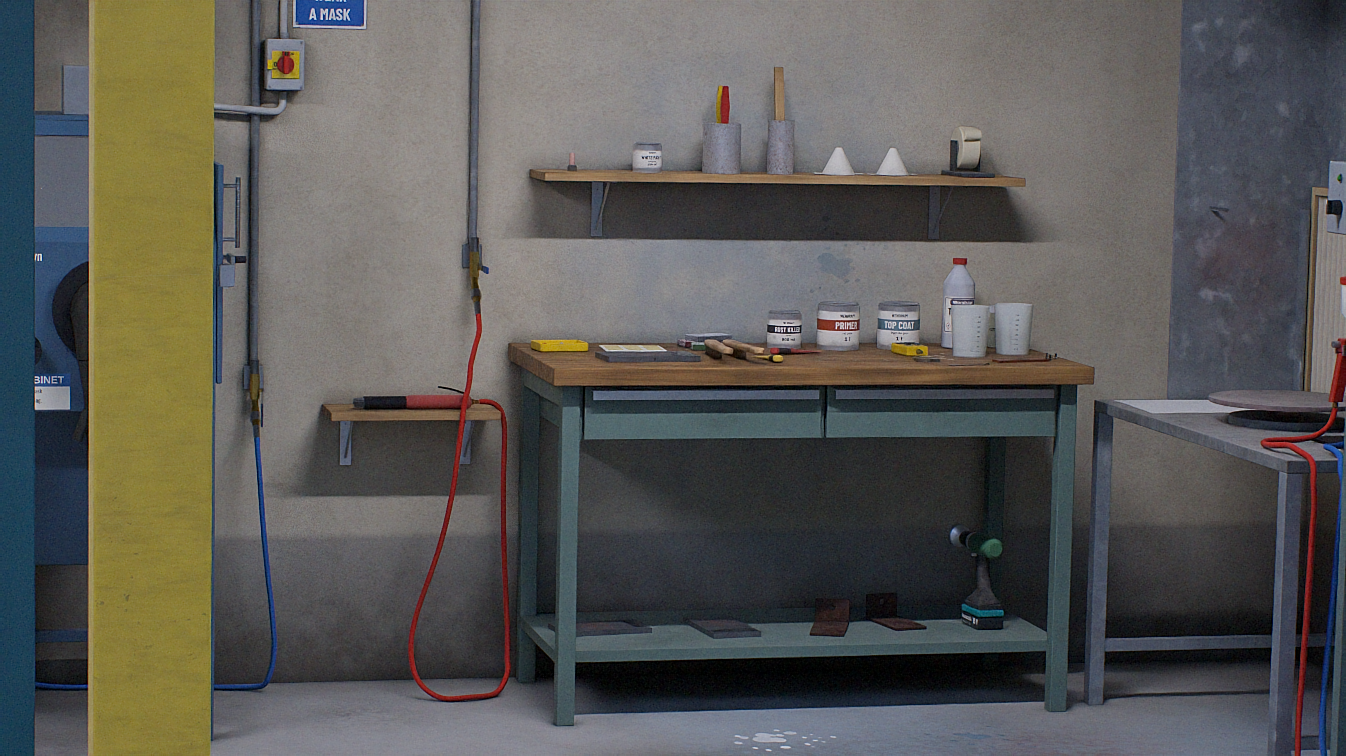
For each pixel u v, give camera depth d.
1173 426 7.474
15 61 4.664
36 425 7.288
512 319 8.137
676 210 8.205
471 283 8.048
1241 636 8.137
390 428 8.095
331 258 8.012
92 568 1.835
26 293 4.705
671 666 8.339
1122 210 8.489
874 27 8.274
